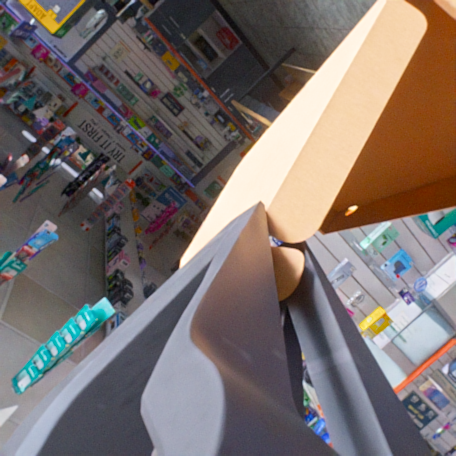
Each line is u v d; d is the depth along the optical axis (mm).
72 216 4564
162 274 5449
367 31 116
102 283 3950
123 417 71
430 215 2140
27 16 5760
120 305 3312
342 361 83
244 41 6202
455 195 195
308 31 4030
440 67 160
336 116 109
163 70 6470
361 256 2409
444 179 215
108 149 6702
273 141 182
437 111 179
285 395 57
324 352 87
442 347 3962
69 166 5731
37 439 63
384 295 2573
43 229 2338
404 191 248
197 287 86
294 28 4277
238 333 58
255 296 69
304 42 4352
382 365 4238
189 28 5894
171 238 7160
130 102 6394
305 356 90
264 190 124
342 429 76
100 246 4560
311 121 117
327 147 108
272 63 6113
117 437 69
